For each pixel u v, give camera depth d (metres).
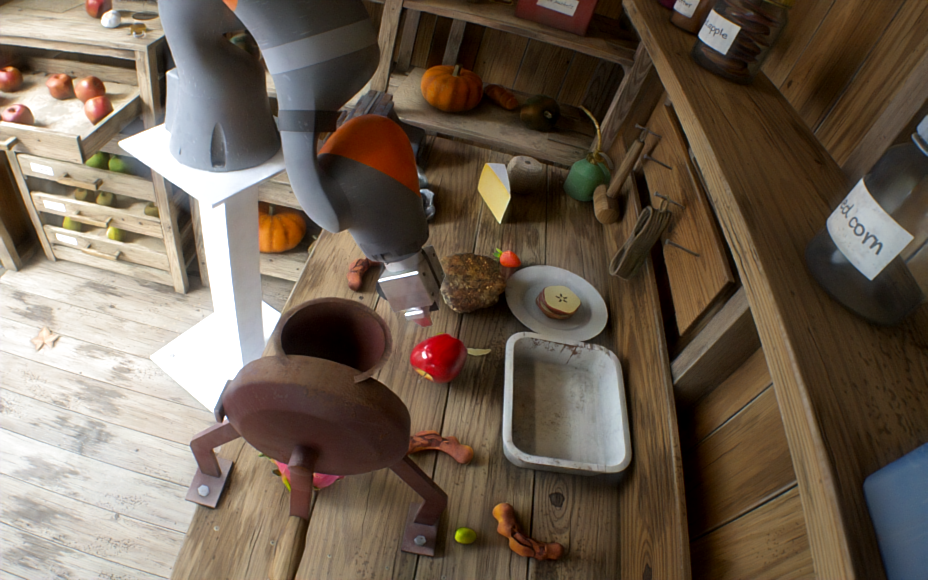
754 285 0.310
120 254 1.738
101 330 1.692
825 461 0.216
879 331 0.296
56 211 1.620
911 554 0.170
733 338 0.641
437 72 1.335
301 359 0.413
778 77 0.724
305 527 0.491
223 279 1.389
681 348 0.858
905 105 0.396
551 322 0.955
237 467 0.664
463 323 0.917
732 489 0.619
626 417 0.784
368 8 1.504
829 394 0.246
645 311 0.854
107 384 1.570
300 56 0.563
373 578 0.610
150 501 1.372
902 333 0.302
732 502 0.610
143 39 1.154
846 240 0.285
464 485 0.721
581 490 0.751
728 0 0.524
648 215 0.835
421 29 1.544
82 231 1.799
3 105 1.197
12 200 1.687
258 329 1.634
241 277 1.396
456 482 0.722
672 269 0.793
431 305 0.859
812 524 0.210
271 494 0.651
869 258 0.272
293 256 1.895
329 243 0.974
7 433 1.369
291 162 0.644
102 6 1.173
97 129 1.131
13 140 1.061
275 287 1.996
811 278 0.314
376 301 0.907
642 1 0.762
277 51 0.565
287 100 0.606
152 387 1.606
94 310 1.737
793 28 0.696
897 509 0.184
